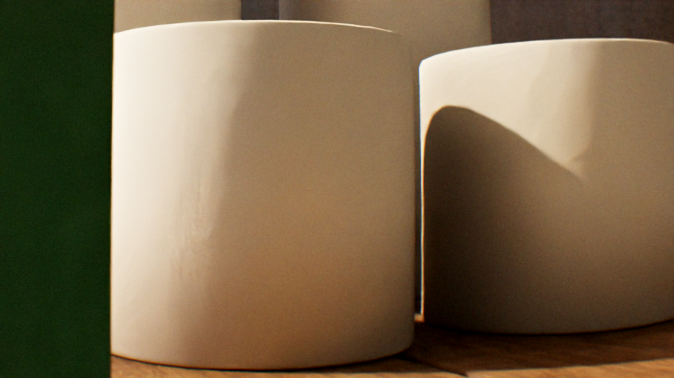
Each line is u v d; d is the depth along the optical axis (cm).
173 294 27.8
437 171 35.3
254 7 126.9
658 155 31.8
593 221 31.1
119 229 29.6
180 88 28.8
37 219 16.0
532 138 32.2
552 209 31.5
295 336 27.0
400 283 29.3
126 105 30.0
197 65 28.7
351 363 27.6
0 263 15.7
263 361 26.8
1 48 16.3
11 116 16.2
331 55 28.7
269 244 27.4
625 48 32.1
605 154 31.4
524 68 32.7
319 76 28.5
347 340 27.4
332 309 27.4
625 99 31.8
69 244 16.1
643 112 31.9
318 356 27.0
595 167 31.4
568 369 24.7
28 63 16.4
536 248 31.5
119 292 29.2
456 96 34.6
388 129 29.6
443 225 34.5
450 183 34.4
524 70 32.7
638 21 60.7
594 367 24.6
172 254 28.1
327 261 27.6
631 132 31.6
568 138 31.7
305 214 27.7
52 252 16.0
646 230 31.2
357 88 28.9
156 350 27.8
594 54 32.0
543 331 30.9
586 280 30.8
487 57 33.6
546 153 31.9
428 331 33.4
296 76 28.3
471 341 30.7
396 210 29.4
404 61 31.0
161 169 28.7
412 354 28.8
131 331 28.6
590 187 31.3
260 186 27.7
